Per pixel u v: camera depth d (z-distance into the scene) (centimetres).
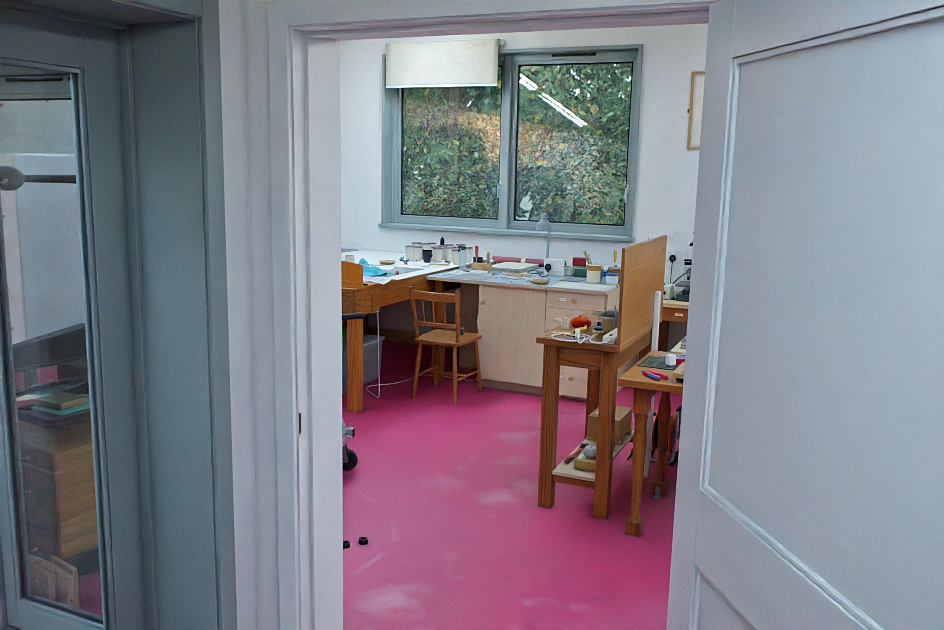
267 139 209.6
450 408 592.6
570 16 176.8
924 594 105.7
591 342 398.0
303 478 223.5
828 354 125.0
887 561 112.5
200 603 220.6
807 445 130.6
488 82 721.0
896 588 110.8
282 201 208.8
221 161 202.5
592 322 450.5
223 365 210.1
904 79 108.3
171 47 196.7
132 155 205.3
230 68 204.5
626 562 366.8
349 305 561.5
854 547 119.4
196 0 190.2
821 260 126.5
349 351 570.8
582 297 600.6
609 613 324.4
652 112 674.9
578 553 374.3
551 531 396.3
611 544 384.0
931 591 104.5
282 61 202.5
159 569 225.1
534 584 345.6
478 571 355.6
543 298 613.1
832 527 124.5
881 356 113.3
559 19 178.9
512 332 627.6
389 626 311.8
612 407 400.9
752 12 143.4
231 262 211.4
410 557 366.8
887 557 112.5
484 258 756.0
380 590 337.9
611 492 445.7
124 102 203.7
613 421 405.3
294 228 210.2
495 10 178.4
